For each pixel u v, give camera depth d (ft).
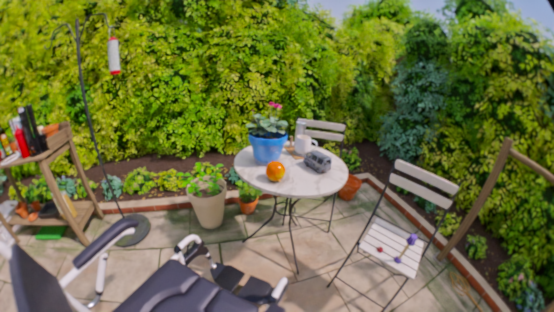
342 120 9.432
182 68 7.356
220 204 4.550
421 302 2.613
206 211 4.435
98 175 6.708
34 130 2.493
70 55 5.214
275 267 3.906
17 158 2.403
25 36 3.996
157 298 1.752
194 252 2.828
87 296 2.640
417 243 2.447
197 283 2.012
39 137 2.500
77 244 3.767
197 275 2.118
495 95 3.013
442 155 5.585
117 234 1.659
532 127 1.890
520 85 1.859
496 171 2.019
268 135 3.338
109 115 6.833
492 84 3.084
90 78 6.382
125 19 5.725
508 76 2.319
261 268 3.883
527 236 1.877
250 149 3.693
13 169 5.524
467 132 4.684
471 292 2.282
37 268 0.763
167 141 8.110
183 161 7.939
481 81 3.377
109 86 6.375
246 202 5.363
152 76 6.641
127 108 6.567
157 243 4.302
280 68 8.167
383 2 18.046
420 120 6.610
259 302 2.838
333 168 3.088
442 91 5.452
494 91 2.854
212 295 1.899
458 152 4.992
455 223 3.834
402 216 5.152
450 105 4.880
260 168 3.038
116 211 5.021
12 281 0.447
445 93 5.060
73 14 4.563
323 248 4.335
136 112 7.183
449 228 3.827
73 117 6.530
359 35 7.859
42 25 4.034
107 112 6.597
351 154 7.461
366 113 10.904
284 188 2.563
